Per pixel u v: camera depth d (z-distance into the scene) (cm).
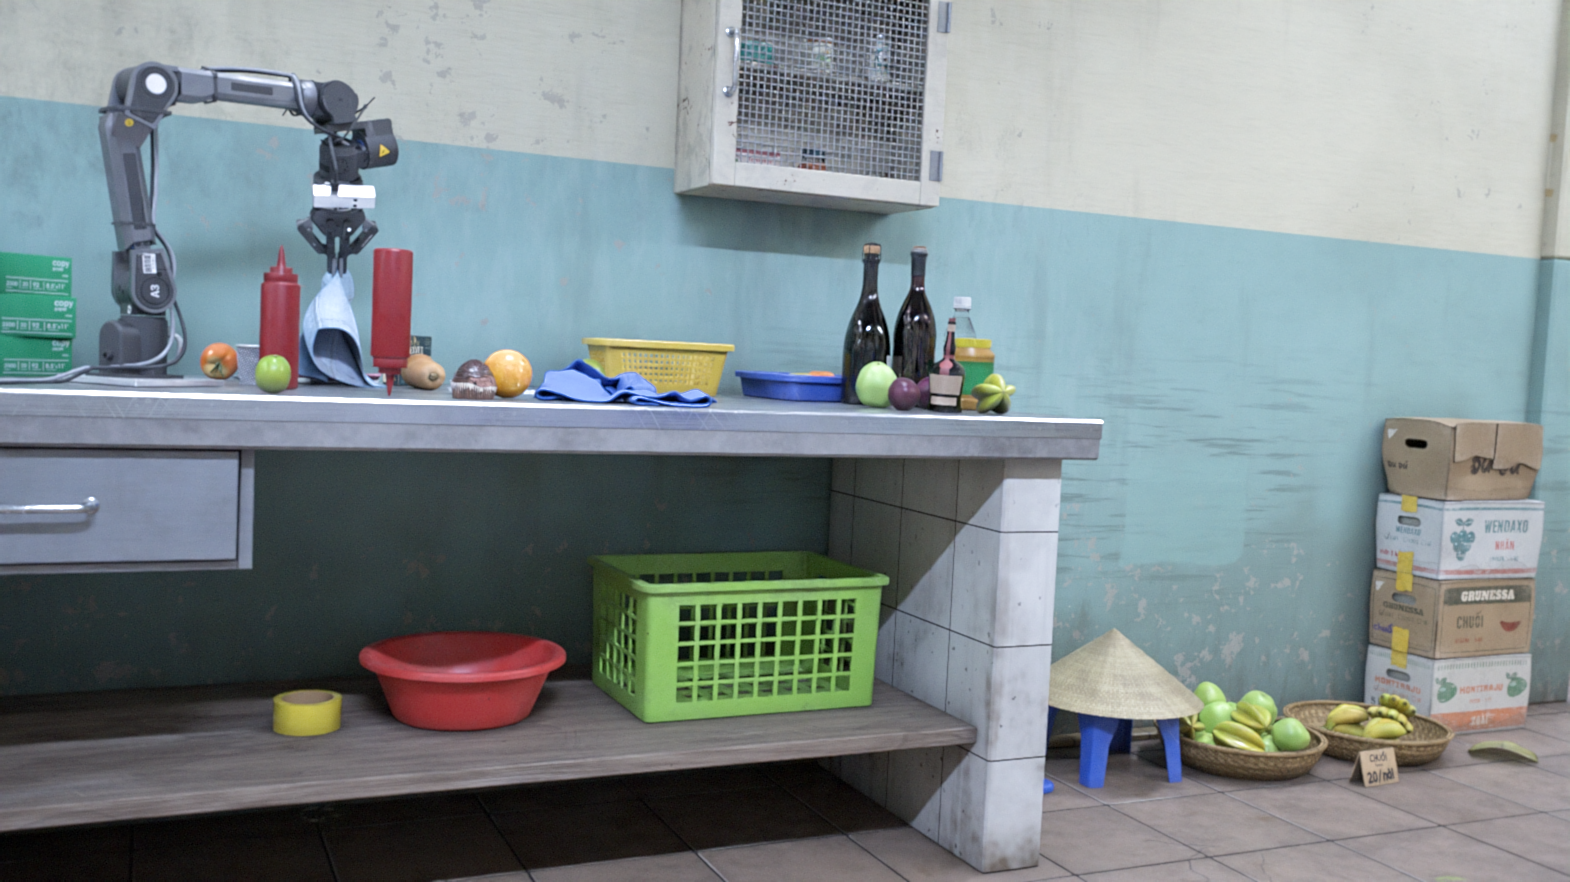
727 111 260.7
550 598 275.0
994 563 239.3
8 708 226.8
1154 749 326.1
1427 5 361.7
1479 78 371.5
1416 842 270.0
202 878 223.9
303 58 248.5
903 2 294.2
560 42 267.6
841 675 264.7
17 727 216.5
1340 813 285.4
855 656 251.1
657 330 280.2
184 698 237.4
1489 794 304.2
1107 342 327.2
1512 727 362.3
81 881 220.6
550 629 275.5
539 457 271.9
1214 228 338.0
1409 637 354.7
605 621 262.1
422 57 257.1
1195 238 335.8
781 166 266.8
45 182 233.2
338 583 257.8
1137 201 327.8
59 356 210.2
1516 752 340.2
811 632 276.7
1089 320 324.6
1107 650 302.1
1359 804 292.1
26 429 170.4
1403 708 335.1
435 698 221.1
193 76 197.4
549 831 252.0
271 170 247.7
